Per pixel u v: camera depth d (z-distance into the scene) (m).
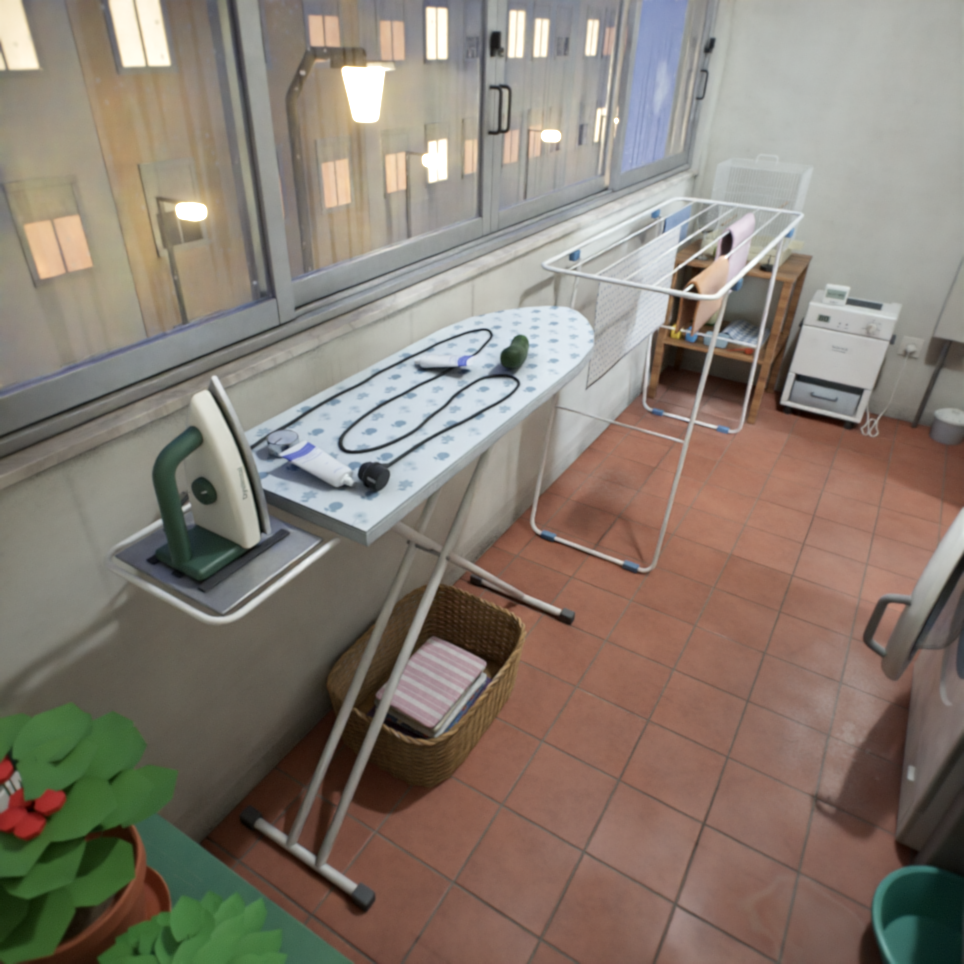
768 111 2.945
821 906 1.401
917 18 2.572
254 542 0.946
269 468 1.081
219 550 0.925
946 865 1.369
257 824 1.490
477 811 1.553
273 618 1.464
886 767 1.673
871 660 1.962
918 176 2.782
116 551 0.958
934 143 2.710
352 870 1.438
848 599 2.174
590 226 2.263
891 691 1.870
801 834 1.527
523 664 1.918
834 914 1.389
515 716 1.771
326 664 1.696
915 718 1.699
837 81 2.779
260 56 1.081
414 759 1.524
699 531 2.454
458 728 1.519
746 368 3.488
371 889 1.378
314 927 1.345
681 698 1.833
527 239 1.953
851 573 2.281
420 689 1.709
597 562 2.296
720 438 3.028
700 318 1.888
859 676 1.911
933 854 1.376
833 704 1.828
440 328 1.678
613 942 1.336
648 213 2.522
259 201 1.175
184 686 1.297
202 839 1.536
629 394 3.239
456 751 1.582
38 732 0.659
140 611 1.154
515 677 1.811
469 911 1.376
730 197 3.114
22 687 1.010
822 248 3.073
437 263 1.659
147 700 1.228
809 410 3.151
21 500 0.926
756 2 2.799
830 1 2.678
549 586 2.191
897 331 3.068
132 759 0.704
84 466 0.989
